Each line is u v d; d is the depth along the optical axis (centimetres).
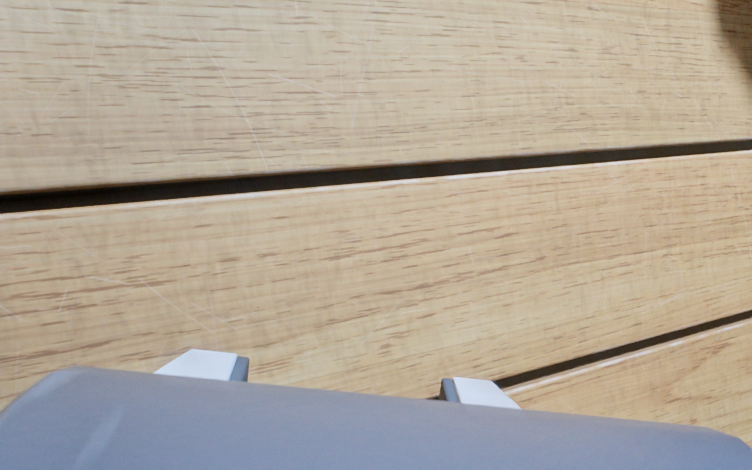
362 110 35.9
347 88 35.4
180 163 31.4
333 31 34.8
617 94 45.2
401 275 37.8
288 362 34.7
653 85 46.9
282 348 34.5
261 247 33.6
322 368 35.7
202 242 32.1
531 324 42.8
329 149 35.1
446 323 39.5
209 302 32.5
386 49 36.4
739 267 53.2
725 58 50.6
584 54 43.5
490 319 41.1
